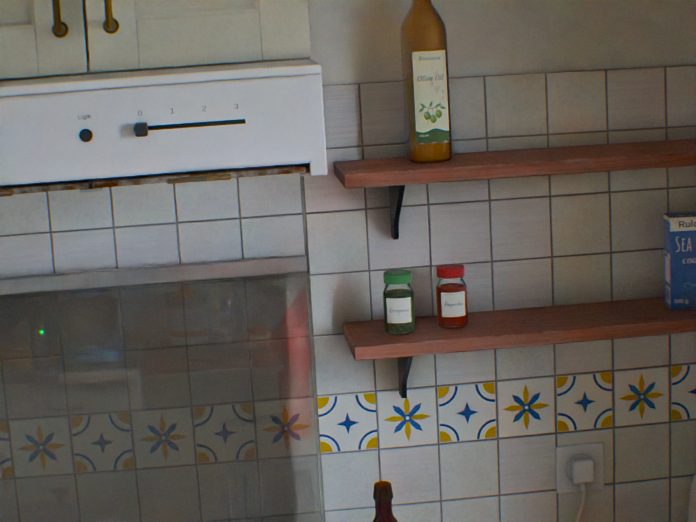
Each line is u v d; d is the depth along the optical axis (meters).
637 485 2.492
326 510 2.444
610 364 2.444
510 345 2.241
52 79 1.893
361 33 2.303
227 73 1.830
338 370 2.397
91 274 2.277
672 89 2.365
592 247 2.402
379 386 2.409
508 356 2.422
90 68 1.945
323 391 2.401
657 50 2.358
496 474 2.460
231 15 1.951
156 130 1.834
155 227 2.321
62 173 1.832
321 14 2.291
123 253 2.323
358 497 2.443
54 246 2.310
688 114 2.376
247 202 2.329
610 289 2.420
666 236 2.328
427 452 2.440
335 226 2.351
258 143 1.851
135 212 2.313
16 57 1.932
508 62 2.336
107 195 2.303
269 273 2.306
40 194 2.292
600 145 2.349
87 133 1.822
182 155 1.844
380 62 2.315
